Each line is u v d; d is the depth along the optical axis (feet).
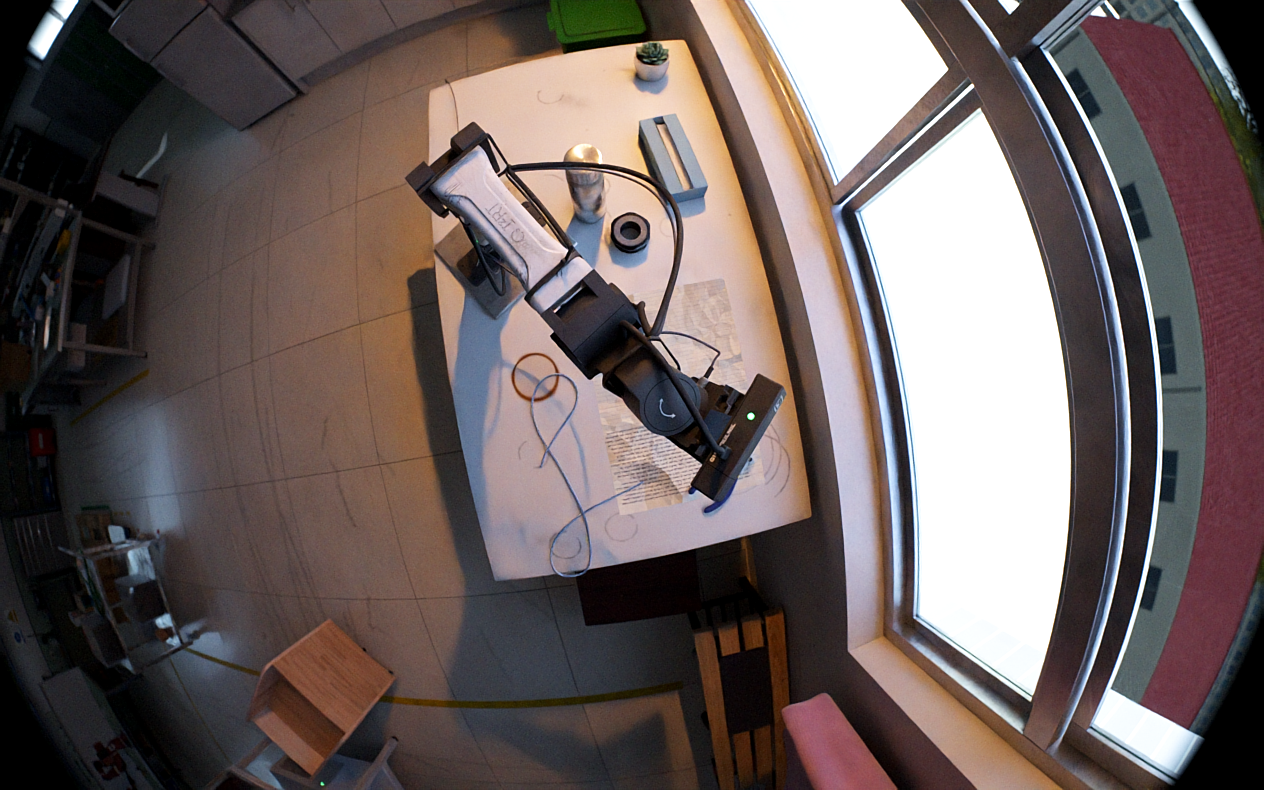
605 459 2.633
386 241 5.172
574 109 2.752
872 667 1.970
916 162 1.515
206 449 5.009
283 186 5.232
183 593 4.839
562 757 4.806
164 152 5.349
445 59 5.336
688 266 2.693
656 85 2.766
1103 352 0.692
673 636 4.930
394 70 5.334
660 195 2.717
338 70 5.313
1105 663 0.524
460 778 4.751
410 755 4.765
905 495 2.152
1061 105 0.614
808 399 2.574
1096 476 0.735
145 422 5.015
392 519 4.995
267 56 3.929
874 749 1.714
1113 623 0.559
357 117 5.287
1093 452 0.754
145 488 4.941
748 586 4.659
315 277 5.149
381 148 5.250
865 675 1.971
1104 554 0.650
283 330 5.110
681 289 2.685
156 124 5.428
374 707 4.816
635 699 4.875
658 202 2.715
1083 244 0.694
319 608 4.903
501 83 2.767
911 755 1.301
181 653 4.730
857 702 2.045
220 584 4.881
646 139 2.586
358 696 3.865
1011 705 0.985
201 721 4.594
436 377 5.084
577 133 2.741
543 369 2.659
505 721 4.840
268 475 5.002
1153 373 0.524
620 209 2.711
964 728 1.119
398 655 4.883
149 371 5.069
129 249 4.542
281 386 5.069
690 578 3.555
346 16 4.061
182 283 5.157
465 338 2.667
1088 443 0.778
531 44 5.343
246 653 4.809
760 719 3.496
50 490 4.352
